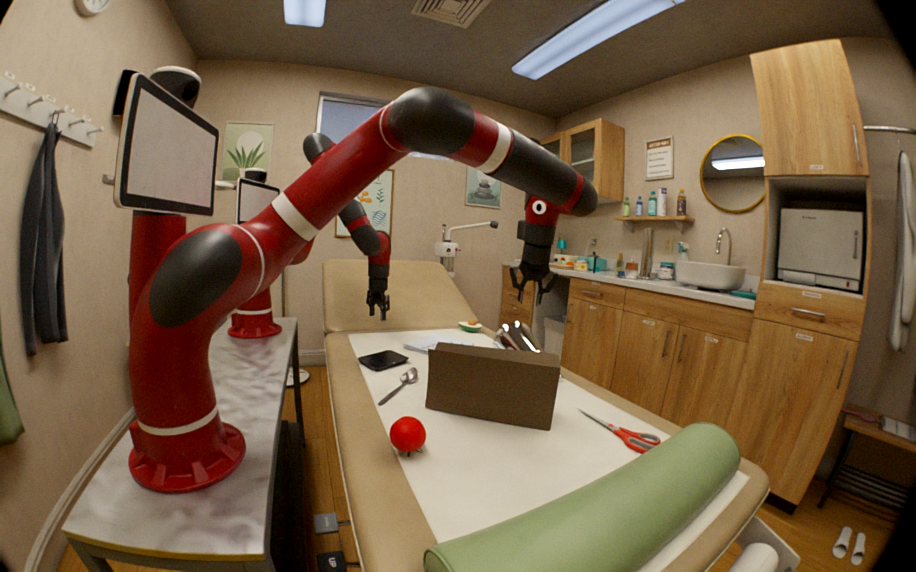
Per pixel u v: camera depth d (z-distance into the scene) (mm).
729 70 1388
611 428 582
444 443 549
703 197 1717
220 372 746
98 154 937
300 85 2142
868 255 575
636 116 2147
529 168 529
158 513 284
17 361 493
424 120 435
